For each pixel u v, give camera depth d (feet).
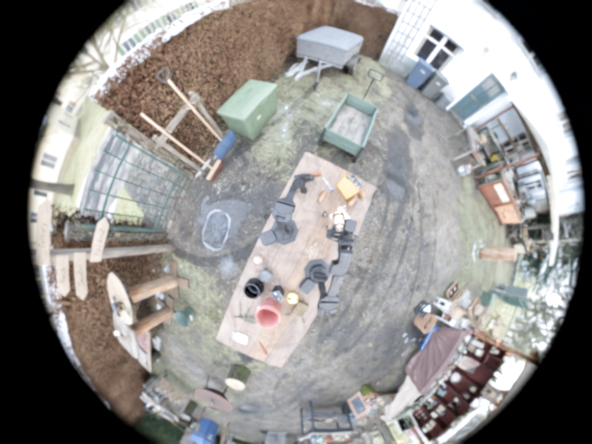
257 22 2.934
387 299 5.831
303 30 5.540
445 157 7.423
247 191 6.078
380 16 4.111
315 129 6.740
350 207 3.713
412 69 7.410
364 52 8.394
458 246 6.520
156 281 3.857
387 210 6.420
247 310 3.102
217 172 6.013
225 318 3.058
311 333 5.392
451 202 6.916
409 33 4.342
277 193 6.161
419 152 7.158
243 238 5.805
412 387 3.228
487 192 6.720
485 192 6.909
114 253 2.137
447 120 8.306
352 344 5.386
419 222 6.489
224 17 1.840
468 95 5.804
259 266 3.358
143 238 3.893
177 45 1.586
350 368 5.114
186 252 5.474
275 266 3.387
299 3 3.008
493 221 7.349
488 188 6.385
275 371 4.864
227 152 6.162
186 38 1.664
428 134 7.549
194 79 3.109
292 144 6.529
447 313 4.908
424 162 7.085
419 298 5.921
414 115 7.704
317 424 3.859
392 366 5.168
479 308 3.696
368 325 5.588
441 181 7.040
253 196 6.072
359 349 5.348
